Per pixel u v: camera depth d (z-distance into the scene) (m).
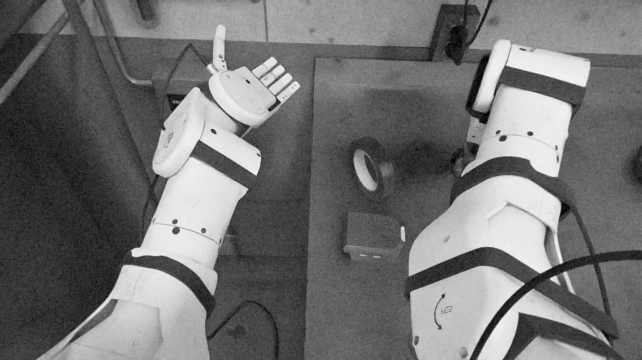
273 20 0.907
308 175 1.301
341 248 0.712
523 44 0.939
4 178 0.736
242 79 0.535
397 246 0.673
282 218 1.487
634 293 0.673
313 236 0.726
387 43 0.944
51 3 0.887
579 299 0.309
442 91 1.004
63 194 0.930
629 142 0.905
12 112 0.777
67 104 1.097
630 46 0.938
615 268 0.702
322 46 0.949
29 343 0.926
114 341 0.356
